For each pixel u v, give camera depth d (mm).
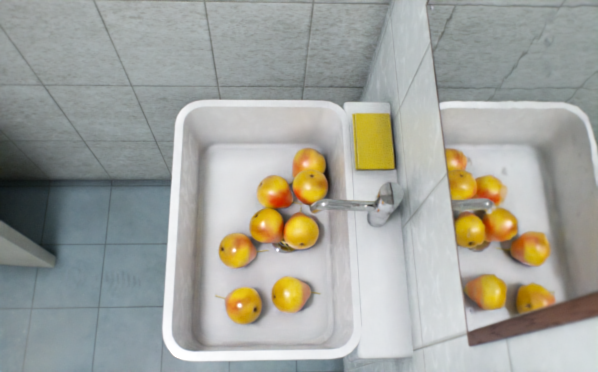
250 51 1166
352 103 1023
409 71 887
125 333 1666
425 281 800
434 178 756
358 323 882
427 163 789
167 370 1634
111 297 1701
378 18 1071
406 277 909
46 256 1653
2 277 1707
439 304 735
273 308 1008
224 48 1154
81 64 1199
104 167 1737
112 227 1779
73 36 1106
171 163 1718
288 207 1078
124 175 1803
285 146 1122
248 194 1084
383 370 1091
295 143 1121
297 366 1655
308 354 861
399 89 954
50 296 1694
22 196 1802
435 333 753
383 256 922
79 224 1778
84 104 1362
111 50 1153
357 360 924
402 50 932
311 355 861
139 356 1644
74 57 1174
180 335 902
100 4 1018
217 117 1037
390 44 1023
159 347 1656
